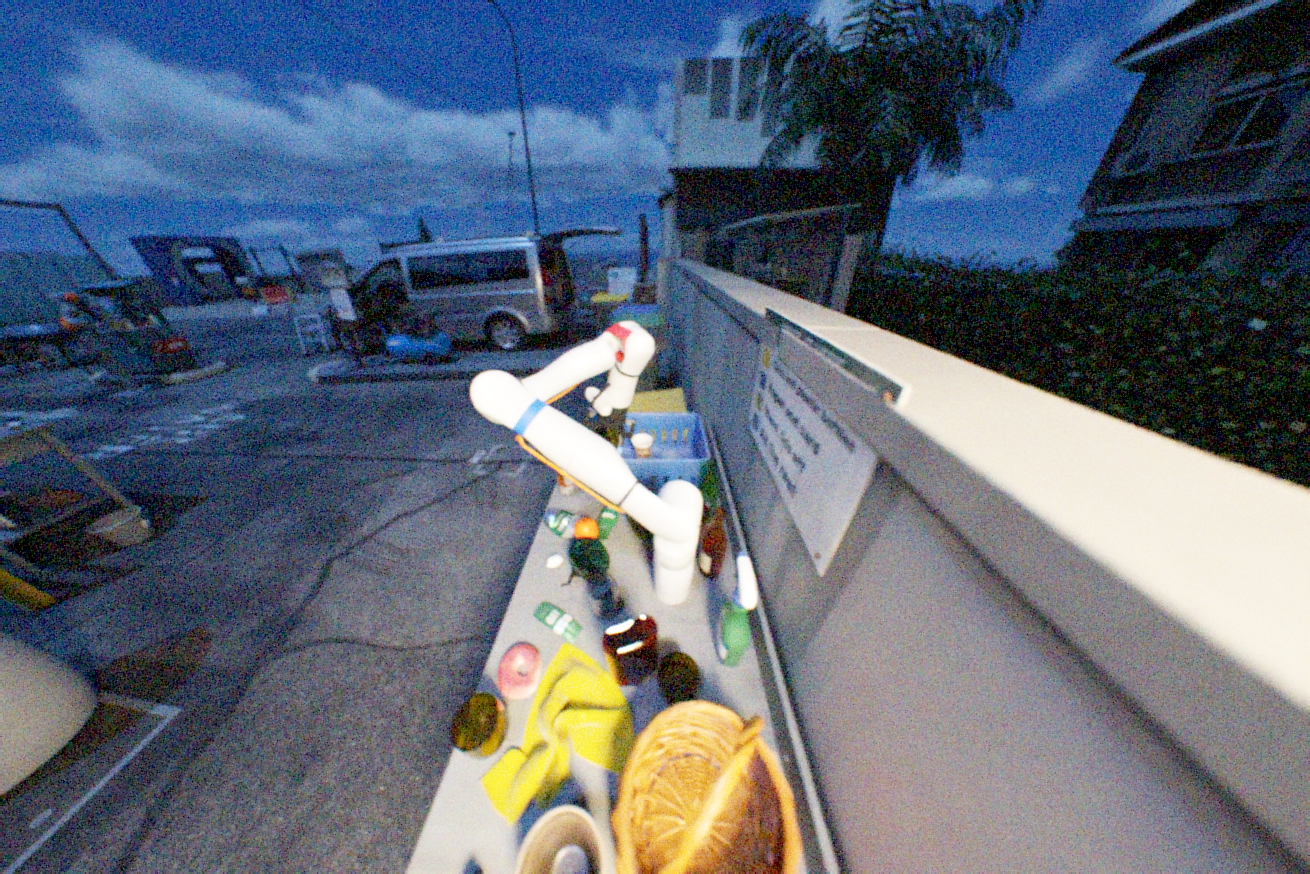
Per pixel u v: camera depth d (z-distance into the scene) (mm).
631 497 549
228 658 1222
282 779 915
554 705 491
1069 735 145
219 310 13289
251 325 9056
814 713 408
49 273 5123
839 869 328
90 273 5111
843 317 647
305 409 3510
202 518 1947
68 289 5277
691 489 598
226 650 1249
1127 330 1460
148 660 1193
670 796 416
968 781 195
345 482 2327
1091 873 132
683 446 1246
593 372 650
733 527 815
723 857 362
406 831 836
